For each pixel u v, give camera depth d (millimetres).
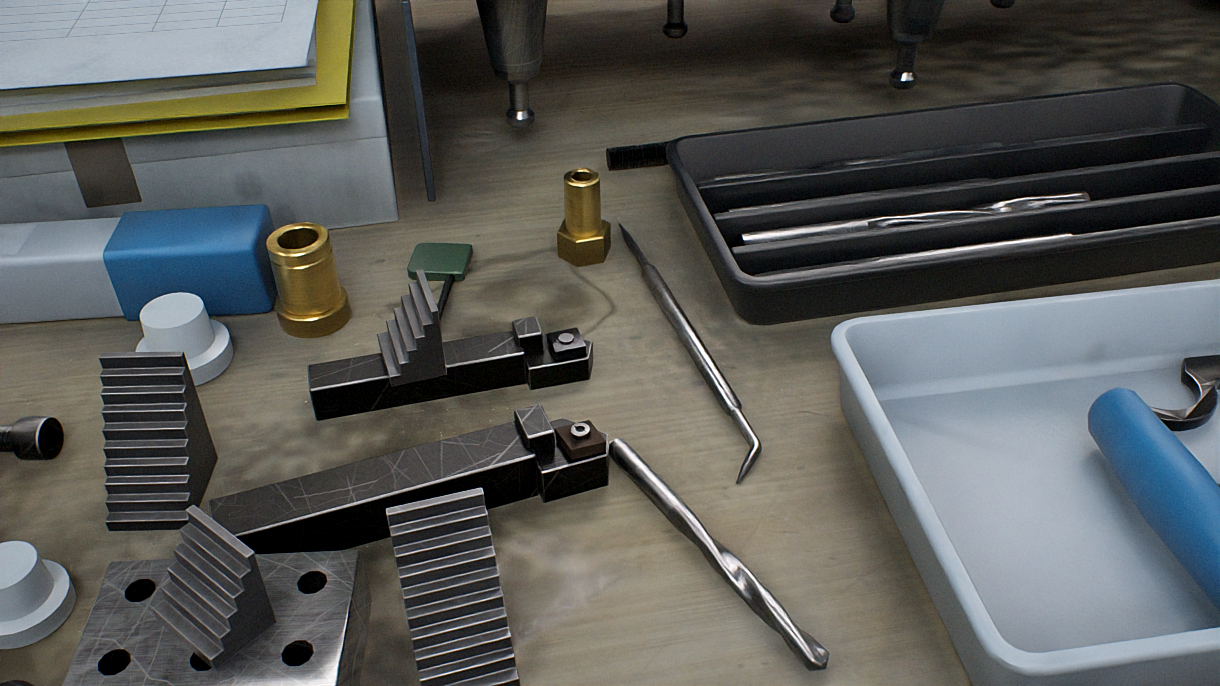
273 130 490
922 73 653
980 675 313
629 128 604
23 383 441
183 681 301
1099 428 384
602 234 495
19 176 479
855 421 399
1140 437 367
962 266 460
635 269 498
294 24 499
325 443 411
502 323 467
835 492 388
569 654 336
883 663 332
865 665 332
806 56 674
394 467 372
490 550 323
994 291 476
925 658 333
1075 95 566
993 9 728
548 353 433
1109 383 428
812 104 624
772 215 496
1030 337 421
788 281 441
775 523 377
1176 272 490
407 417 422
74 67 467
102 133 466
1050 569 356
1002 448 400
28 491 394
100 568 366
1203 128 552
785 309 456
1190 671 310
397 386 420
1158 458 358
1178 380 429
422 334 403
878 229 482
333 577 329
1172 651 294
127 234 460
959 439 404
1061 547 364
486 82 652
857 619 345
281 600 323
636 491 390
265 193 508
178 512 378
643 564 364
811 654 327
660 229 523
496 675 325
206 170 495
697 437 411
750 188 518
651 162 566
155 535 377
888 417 414
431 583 320
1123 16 716
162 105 470
